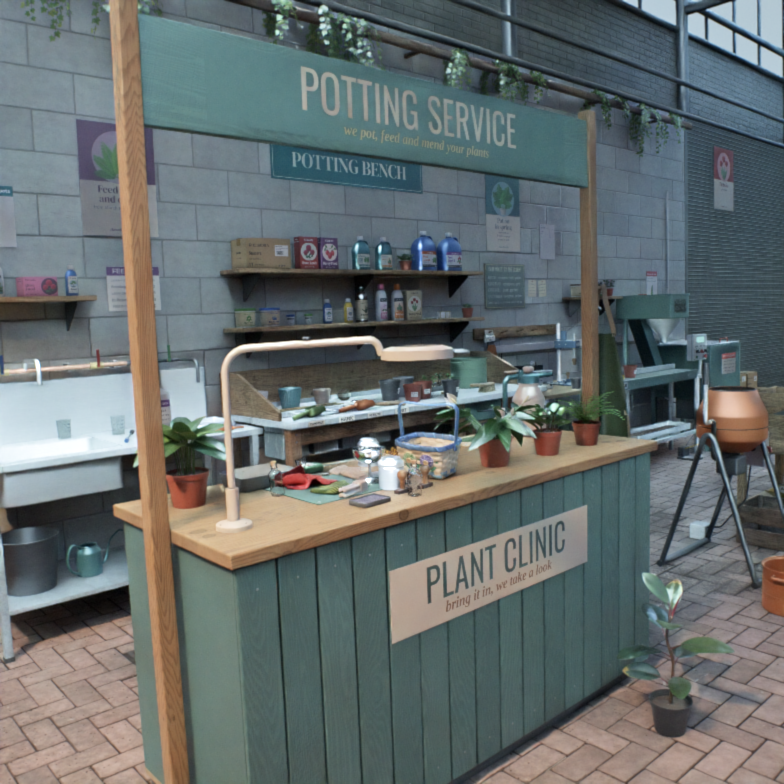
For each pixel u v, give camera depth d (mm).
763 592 3471
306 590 1805
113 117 3978
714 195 8499
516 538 2322
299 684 1806
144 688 2159
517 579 2337
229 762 1795
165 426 2097
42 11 3651
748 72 9198
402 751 2050
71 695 2900
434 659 2114
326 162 4910
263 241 4390
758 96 9417
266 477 2267
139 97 1745
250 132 1957
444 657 2141
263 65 1970
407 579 2022
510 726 2362
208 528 1865
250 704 1716
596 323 3033
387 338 5350
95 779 2348
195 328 4367
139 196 1760
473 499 2161
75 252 3890
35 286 3622
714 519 4415
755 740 2426
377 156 2247
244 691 1704
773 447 4547
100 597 3950
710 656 3035
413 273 5170
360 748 1956
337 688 1885
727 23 8696
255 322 4631
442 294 5691
